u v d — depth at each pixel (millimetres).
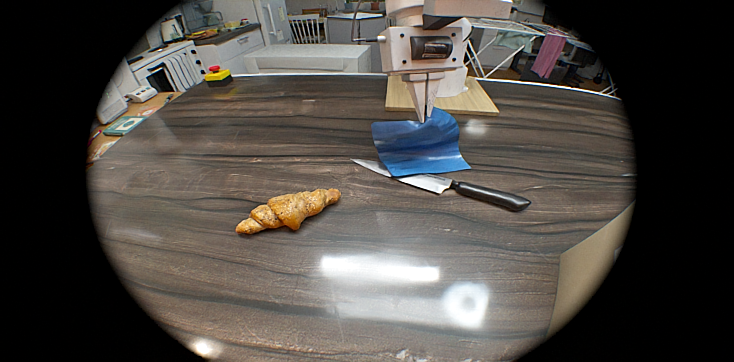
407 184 422
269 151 506
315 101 688
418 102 348
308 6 3242
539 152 487
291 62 1392
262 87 789
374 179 434
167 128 603
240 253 324
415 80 325
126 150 531
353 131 560
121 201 398
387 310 265
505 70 3234
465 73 642
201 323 247
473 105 622
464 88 690
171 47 1254
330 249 328
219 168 467
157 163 485
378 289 285
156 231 349
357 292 282
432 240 336
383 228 353
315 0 3162
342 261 314
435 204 386
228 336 238
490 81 803
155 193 415
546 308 251
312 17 2490
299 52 1418
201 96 760
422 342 235
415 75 321
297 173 450
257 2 1699
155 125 621
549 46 1565
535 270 292
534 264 299
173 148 527
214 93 773
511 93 725
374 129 388
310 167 463
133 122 763
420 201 392
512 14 2625
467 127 565
